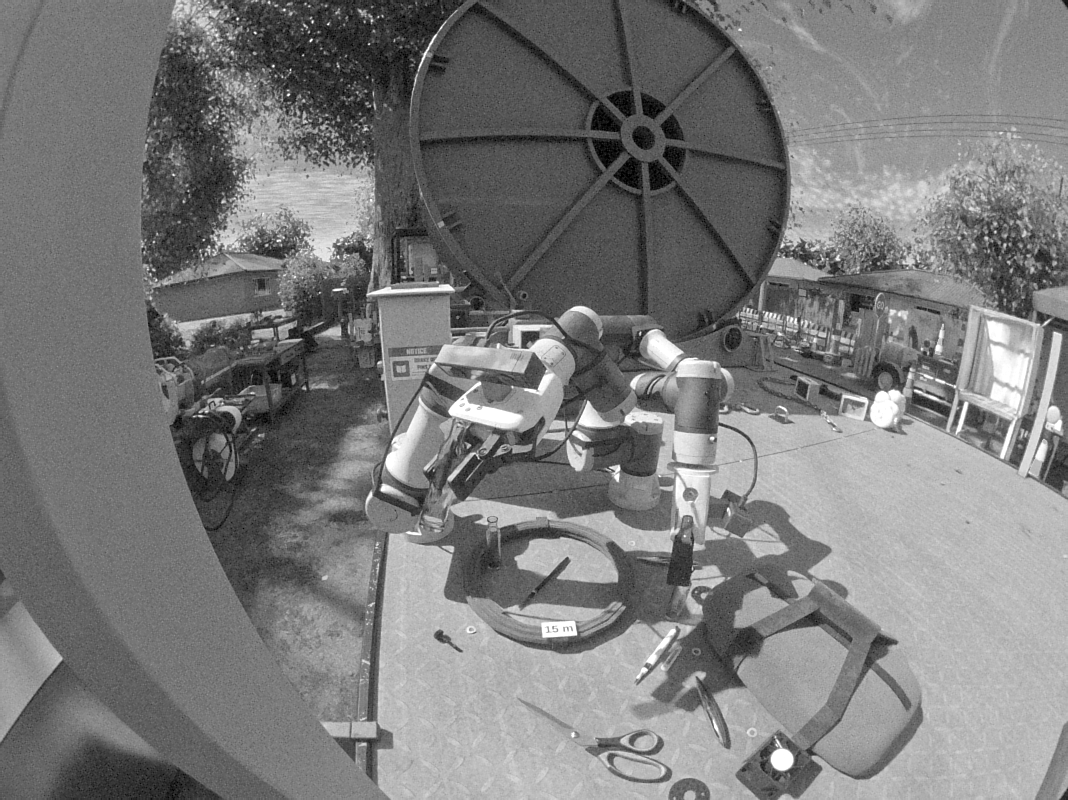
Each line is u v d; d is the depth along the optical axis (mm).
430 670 456
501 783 301
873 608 459
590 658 481
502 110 1554
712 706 364
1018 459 1993
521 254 1813
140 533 60
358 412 4128
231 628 89
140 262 63
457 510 848
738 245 2045
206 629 76
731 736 327
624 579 607
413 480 574
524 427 380
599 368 512
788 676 329
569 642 512
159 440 73
